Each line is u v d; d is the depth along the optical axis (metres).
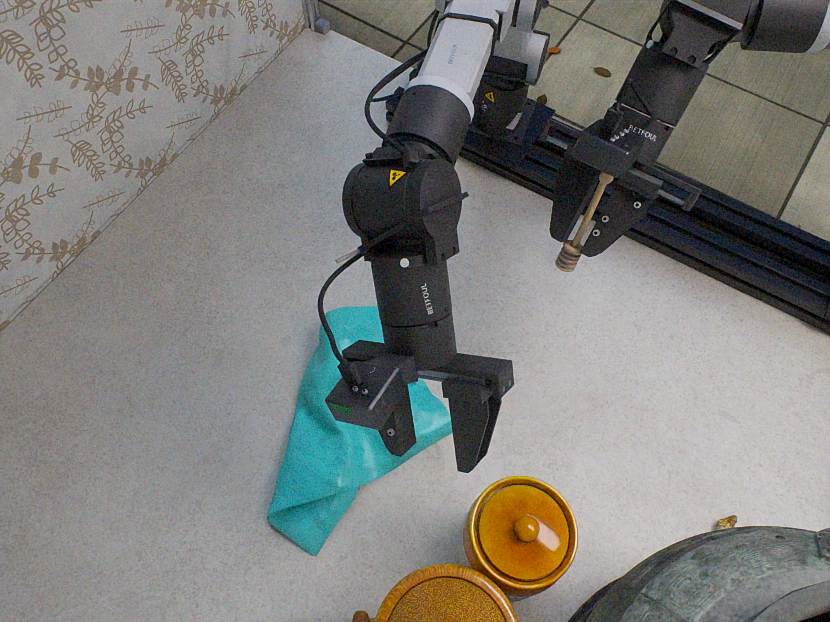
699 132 1.974
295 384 0.846
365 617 0.523
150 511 0.774
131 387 0.841
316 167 1.003
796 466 0.809
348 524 0.770
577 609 0.733
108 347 0.866
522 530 0.602
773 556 0.495
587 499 0.787
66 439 0.811
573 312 0.898
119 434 0.814
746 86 2.058
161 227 0.950
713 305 0.906
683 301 0.908
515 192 0.987
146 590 0.736
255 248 0.937
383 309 0.505
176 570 0.746
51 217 0.855
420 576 0.591
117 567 0.746
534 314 0.896
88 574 0.743
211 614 0.726
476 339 0.878
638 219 0.596
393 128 0.493
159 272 0.917
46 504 0.776
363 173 0.482
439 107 0.491
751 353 0.875
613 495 0.789
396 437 0.570
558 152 1.001
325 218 0.961
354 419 0.468
